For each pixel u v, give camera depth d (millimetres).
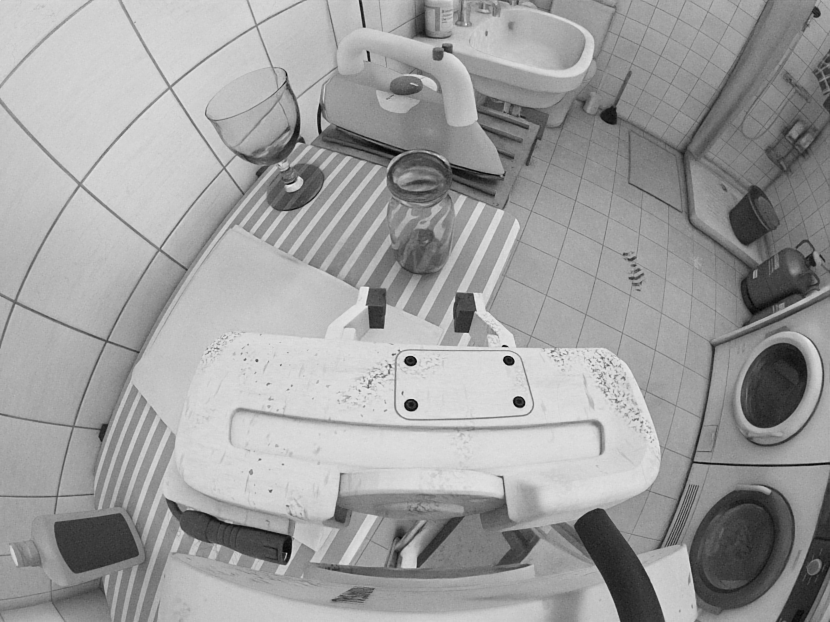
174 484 80
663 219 1384
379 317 161
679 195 1447
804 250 864
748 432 644
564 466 88
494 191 351
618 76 1465
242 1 228
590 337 1160
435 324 292
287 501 76
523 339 1169
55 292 183
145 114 215
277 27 300
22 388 143
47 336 179
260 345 119
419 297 303
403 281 309
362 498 80
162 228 309
